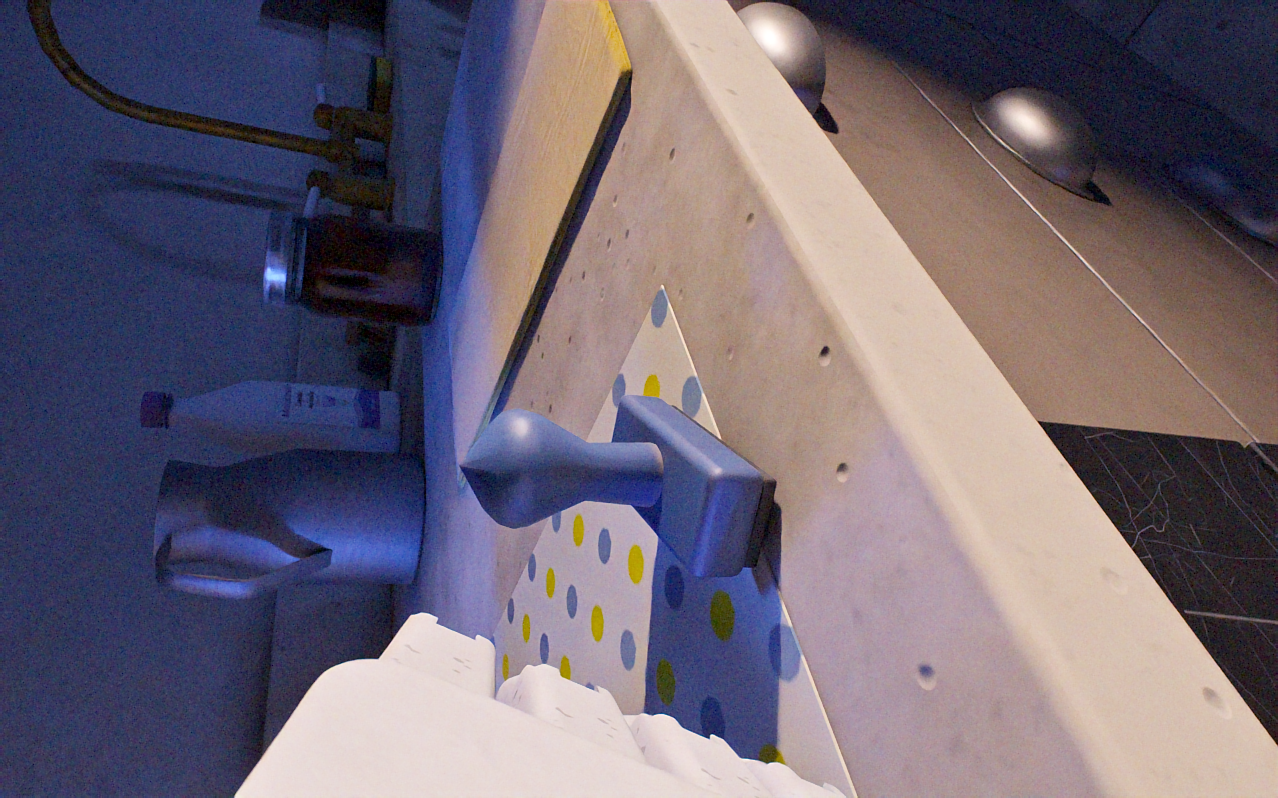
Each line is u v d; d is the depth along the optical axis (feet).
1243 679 0.485
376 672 0.198
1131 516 0.569
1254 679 0.488
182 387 2.733
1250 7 3.067
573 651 0.927
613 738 0.305
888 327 0.537
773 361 0.599
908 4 2.070
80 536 2.260
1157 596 0.431
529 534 1.140
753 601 0.590
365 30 4.975
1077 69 2.270
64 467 2.385
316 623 2.249
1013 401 0.526
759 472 0.564
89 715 1.963
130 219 3.208
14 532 2.204
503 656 1.199
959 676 0.413
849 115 1.253
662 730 0.374
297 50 4.646
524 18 1.459
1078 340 0.954
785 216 0.610
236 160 3.719
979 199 1.188
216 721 2.052
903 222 1.022
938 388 0.504
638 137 0.890
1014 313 0.944
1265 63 3.001
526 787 0.182
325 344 3.007
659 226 0.815
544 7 1.331
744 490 0.554
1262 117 2.993
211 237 3.300
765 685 0.567
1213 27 3.188
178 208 3.353
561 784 0.188
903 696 0.448
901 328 0.543
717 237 0.698
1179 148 1.983
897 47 1.690
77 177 3.270
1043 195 1.314
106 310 2.849
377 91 4.038
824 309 0.548
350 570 1.926
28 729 1.899
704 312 0.708
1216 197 1.657
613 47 0.962
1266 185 1.626
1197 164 1.714
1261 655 0.508
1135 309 1.093
